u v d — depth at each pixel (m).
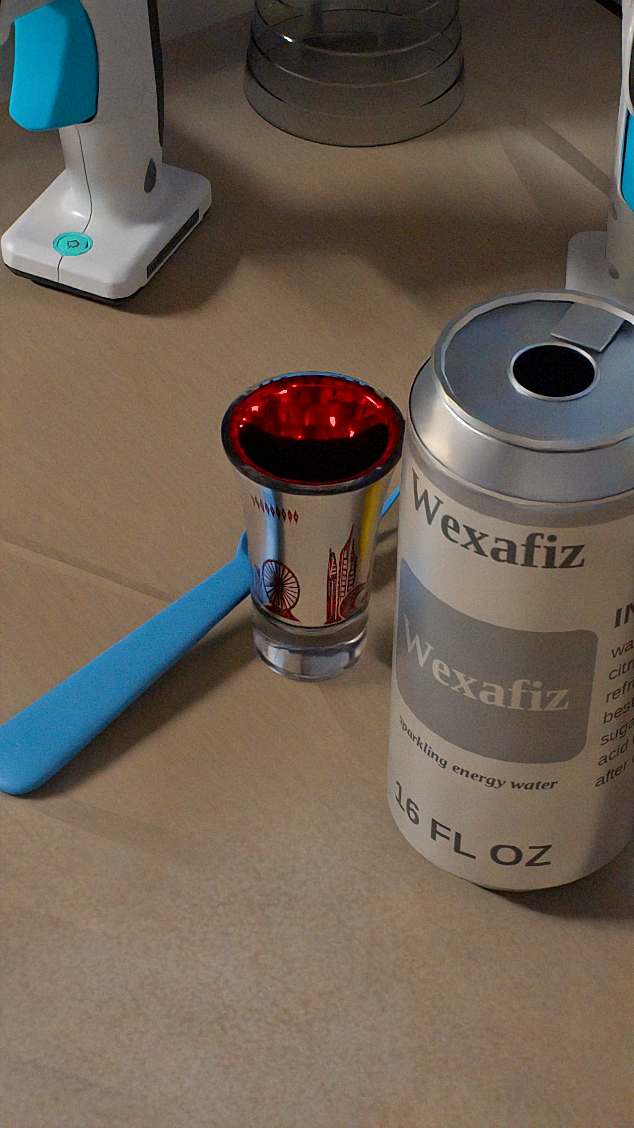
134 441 0.841
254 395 0.733
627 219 0.838
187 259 0.907
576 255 0.884
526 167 0.948
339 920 0.706
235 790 0.738
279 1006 0.686
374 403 0.733
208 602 0.774
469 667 0.651
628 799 0.695
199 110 0.970
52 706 0.749
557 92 0.982
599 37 1.008
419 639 0.660
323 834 0.727
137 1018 0.683
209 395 0.857
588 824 0.688
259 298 0.893
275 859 0.721
